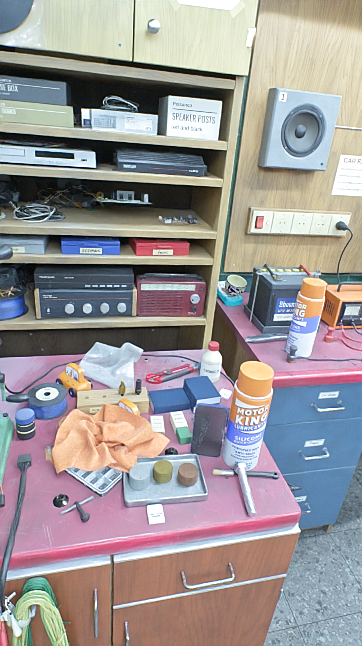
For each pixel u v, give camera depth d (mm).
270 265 1719
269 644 1311
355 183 1636
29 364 1218
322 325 1532
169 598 836
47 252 1193
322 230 1659
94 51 950
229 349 1552
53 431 972
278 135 1414
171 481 864
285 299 1386
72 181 1327
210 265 1315
